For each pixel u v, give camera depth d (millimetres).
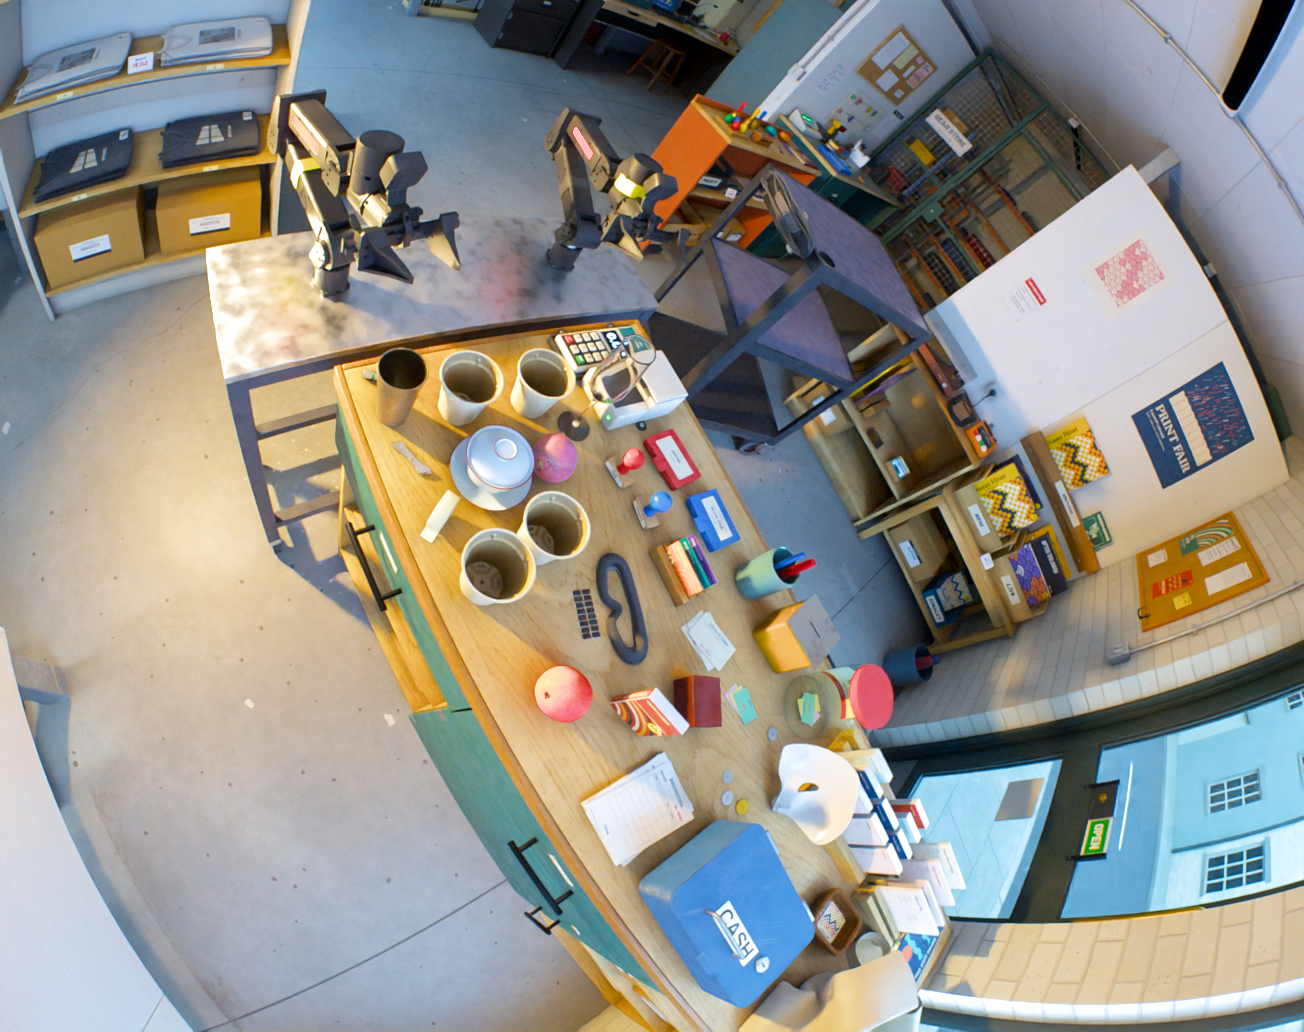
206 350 1334
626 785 657
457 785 1063
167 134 947
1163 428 1709
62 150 700
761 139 2206
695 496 925
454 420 737
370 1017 845
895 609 2694
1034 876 1000
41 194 653
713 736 768
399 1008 899
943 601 2699
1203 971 291
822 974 628
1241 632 946
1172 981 332
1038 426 2229
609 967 956
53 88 448
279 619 1219
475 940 1109
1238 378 1329
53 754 683
